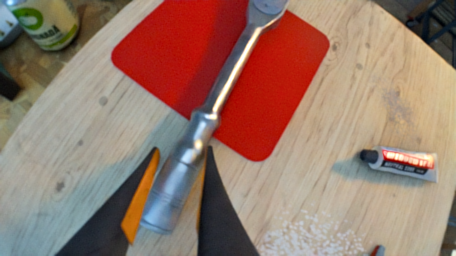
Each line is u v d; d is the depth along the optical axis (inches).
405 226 8.42
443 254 43.71
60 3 7.66
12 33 8.19
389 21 12.61
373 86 10.47
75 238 3.22
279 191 7.75
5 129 7.31
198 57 8.61
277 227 7.29
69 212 5.63
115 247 3.45
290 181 7.97
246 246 3.70
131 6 8.71
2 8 8.80
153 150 6.50
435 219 8.90
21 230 4.77
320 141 8.80
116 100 7.33
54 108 6.55
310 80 9.54
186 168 6.28
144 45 8.20
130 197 4.61
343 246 7.56
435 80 12.03
